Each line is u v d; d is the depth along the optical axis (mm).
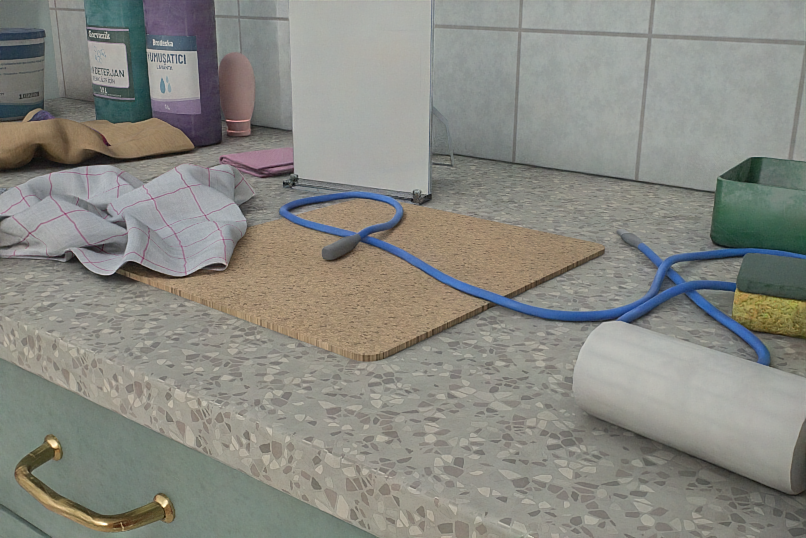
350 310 546
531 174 955
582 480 370
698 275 630
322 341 498
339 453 390
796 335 518
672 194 870
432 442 399
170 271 602
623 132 918
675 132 884
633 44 888
